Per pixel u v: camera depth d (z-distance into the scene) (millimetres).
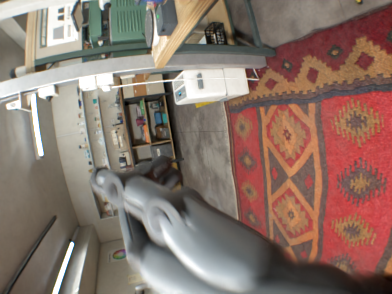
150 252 76
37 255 1459
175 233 71
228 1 1355
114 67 837
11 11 530
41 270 1408
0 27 1228
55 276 1634
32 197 1779
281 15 946
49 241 1855
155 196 84
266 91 1248
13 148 1559
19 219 1370
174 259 70
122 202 90
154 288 72
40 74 698
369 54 562
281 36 1002
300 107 1006
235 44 1245
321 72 823
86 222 3336
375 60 545
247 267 58
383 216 592
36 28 736
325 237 926
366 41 555
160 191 87
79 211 3284
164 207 75
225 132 1892
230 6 1353
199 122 2442
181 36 581
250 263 59
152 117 3802
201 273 62
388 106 541
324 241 932
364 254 670
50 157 2664
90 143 3296
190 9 430
